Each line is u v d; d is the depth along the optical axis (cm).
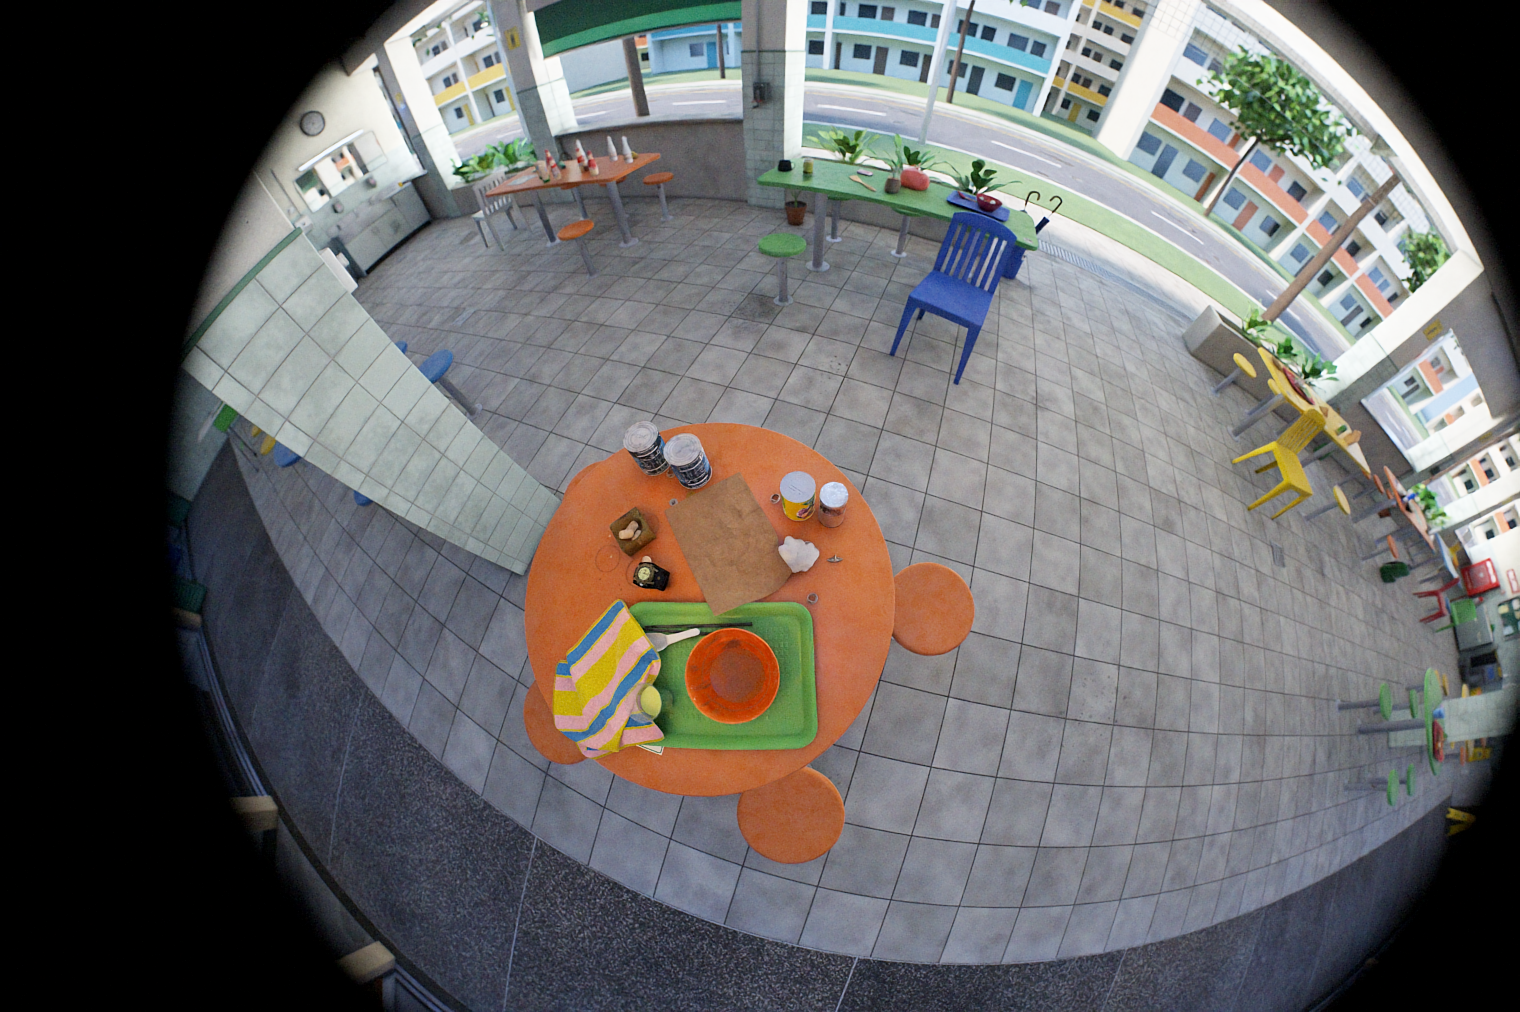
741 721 58.8
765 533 82.7
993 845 113.2
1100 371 246.7
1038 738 134.5
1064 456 202.1
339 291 34.8
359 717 83.5
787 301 231.6
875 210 288.4
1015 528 177.1
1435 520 238.3
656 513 81.7
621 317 213.4
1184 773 127.6
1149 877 103.3
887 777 123.8
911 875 106.2
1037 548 173.8
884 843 111.7
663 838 101.8
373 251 237.6
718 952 82.4
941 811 119.0
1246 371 229.7
